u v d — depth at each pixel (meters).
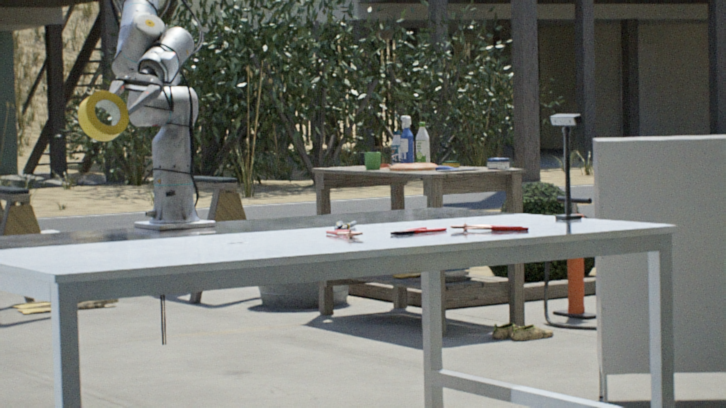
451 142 23.847
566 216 5.494
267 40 23.111
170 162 5.575
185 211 5.594
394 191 9.907
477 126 24.176
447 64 23.794
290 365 7.936
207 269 4.393
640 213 6.496
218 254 4.608
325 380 7.489
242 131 23.111
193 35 23.532
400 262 4.691
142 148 24.342
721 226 6.476
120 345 8.742
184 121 5.589
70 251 4.829
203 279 4.400
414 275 9.221
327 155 23.514
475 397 6.970
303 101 22.455
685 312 6.505
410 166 9.019
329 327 9.205
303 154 23.154
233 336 8.959
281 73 23.054
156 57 5.151
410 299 10.054
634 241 5.093
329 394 7.135
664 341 5.164
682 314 6.507
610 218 6.505
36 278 4.295
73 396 4.236
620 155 6.488
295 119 22.908
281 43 22.143
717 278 6.489
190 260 4.458
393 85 23.813
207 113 22.557
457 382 6.086
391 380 7.442
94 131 4.934
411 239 4.915
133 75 5.127
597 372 7.501
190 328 9.320
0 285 4.552
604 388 6.551
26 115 41.266
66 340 4.222
